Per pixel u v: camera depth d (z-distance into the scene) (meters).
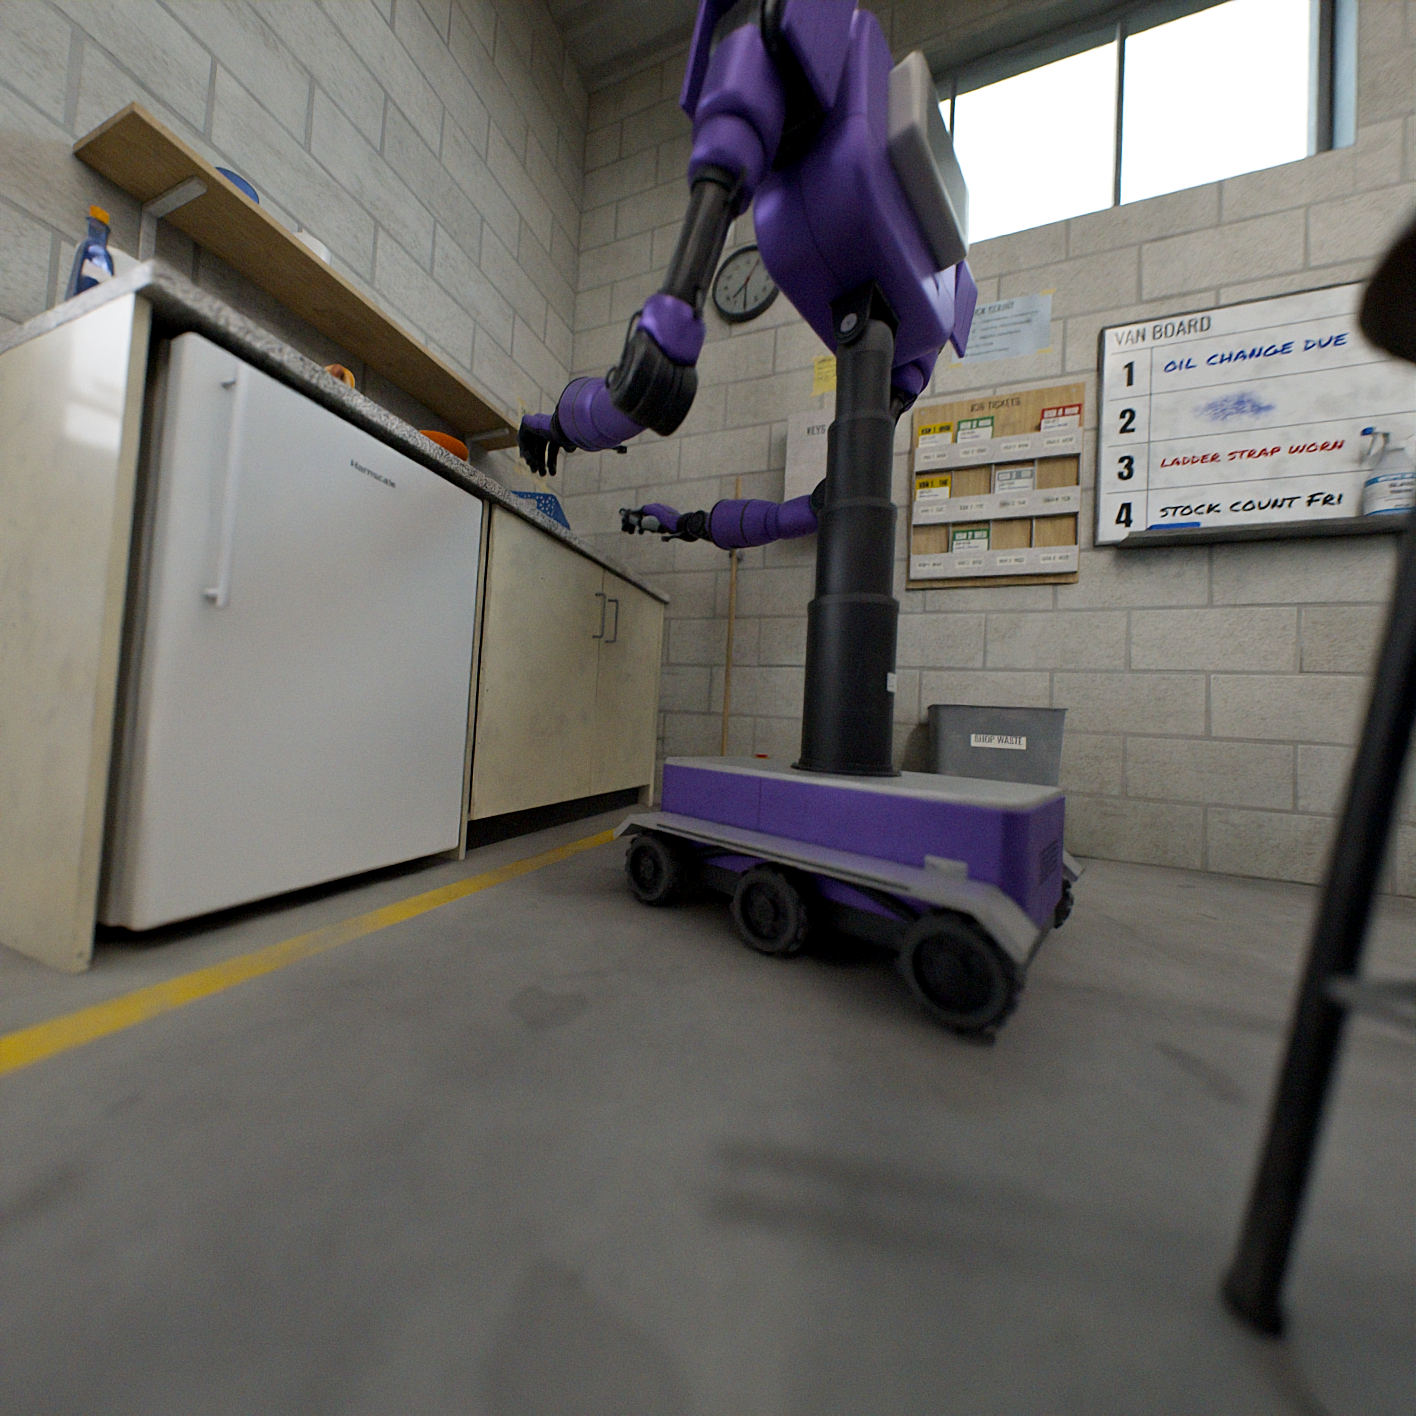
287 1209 0.358
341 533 0.895
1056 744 1.459
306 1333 0.289
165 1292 0.304
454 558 1.128
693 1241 0.353
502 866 1.191
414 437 1.011
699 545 2.191
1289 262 1.541
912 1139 0.453
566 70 2.356
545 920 0.891
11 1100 0.438
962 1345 0.301
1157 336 1.637
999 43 1.920
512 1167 0.402
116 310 0.676
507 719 1.323
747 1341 0.297
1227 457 1.559
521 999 0.640
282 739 0.821
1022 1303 0.326
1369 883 0.298
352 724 0.928
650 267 2.350
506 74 2.009
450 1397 0.265
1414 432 1.416
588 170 2.504
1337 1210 0.407
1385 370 1.443
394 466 0.984
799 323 2.082
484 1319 0.300
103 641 0.650
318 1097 0.462
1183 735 1.577
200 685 0.720
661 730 2.212
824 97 0.766
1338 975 0.304
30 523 0.736
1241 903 1.241
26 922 0.681
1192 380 1.599
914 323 1.047
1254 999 0.753
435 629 1.089
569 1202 0.376
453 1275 0.323
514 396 2.126
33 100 0.932
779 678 2.037
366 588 0.942
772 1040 0.586
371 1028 0.565
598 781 1.760
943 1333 0.307
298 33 1.327
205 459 0.715
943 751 1.564
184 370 0.694
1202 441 1.583
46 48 0.943
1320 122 1.599
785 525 1.327
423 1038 0.553
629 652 1.931
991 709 1.517
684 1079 0.513
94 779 0.648
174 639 0.692
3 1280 0.306
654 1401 0.268
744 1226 0.365
